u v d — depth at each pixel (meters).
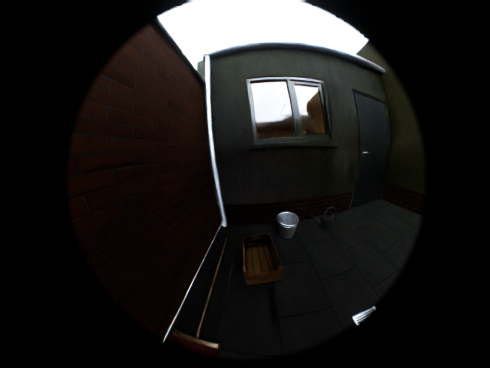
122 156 0.239
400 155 0.570
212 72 0.876
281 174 1.116
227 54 0.784
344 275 0.360
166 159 0.517
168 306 0.231
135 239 0.250
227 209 1.286
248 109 0.979
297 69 0.764
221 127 1.058
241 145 1.087
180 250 0.510
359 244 0.525
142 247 0.269
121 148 0.231
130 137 0.268
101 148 0.148
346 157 0.955
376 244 0.416
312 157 1.026
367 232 0.589
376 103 0.636
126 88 0.182
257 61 0.792
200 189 0.928
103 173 0.162
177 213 0.573
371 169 0.916
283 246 0.842
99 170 0.146
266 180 1.151
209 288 0.470
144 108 0.310
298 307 0.289
